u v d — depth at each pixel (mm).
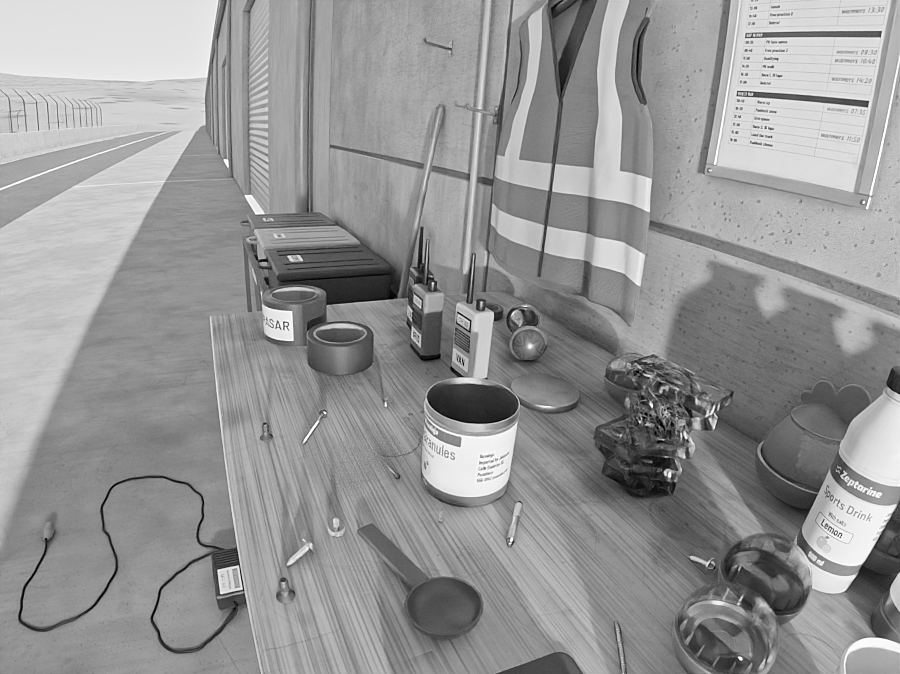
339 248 1963
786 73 547
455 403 570
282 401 678
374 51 1874
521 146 991
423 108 1527
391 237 1904
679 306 768
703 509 527
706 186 694
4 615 1102
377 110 1905
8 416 1942
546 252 953
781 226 598
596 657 359
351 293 1742
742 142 623
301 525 470
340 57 2309
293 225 2337
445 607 392
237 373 740
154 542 1451
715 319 710
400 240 1823
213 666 1108
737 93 616
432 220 1558
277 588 399
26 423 1917
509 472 536
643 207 746
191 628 1198
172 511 1588
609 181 785
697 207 714
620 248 795
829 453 476
